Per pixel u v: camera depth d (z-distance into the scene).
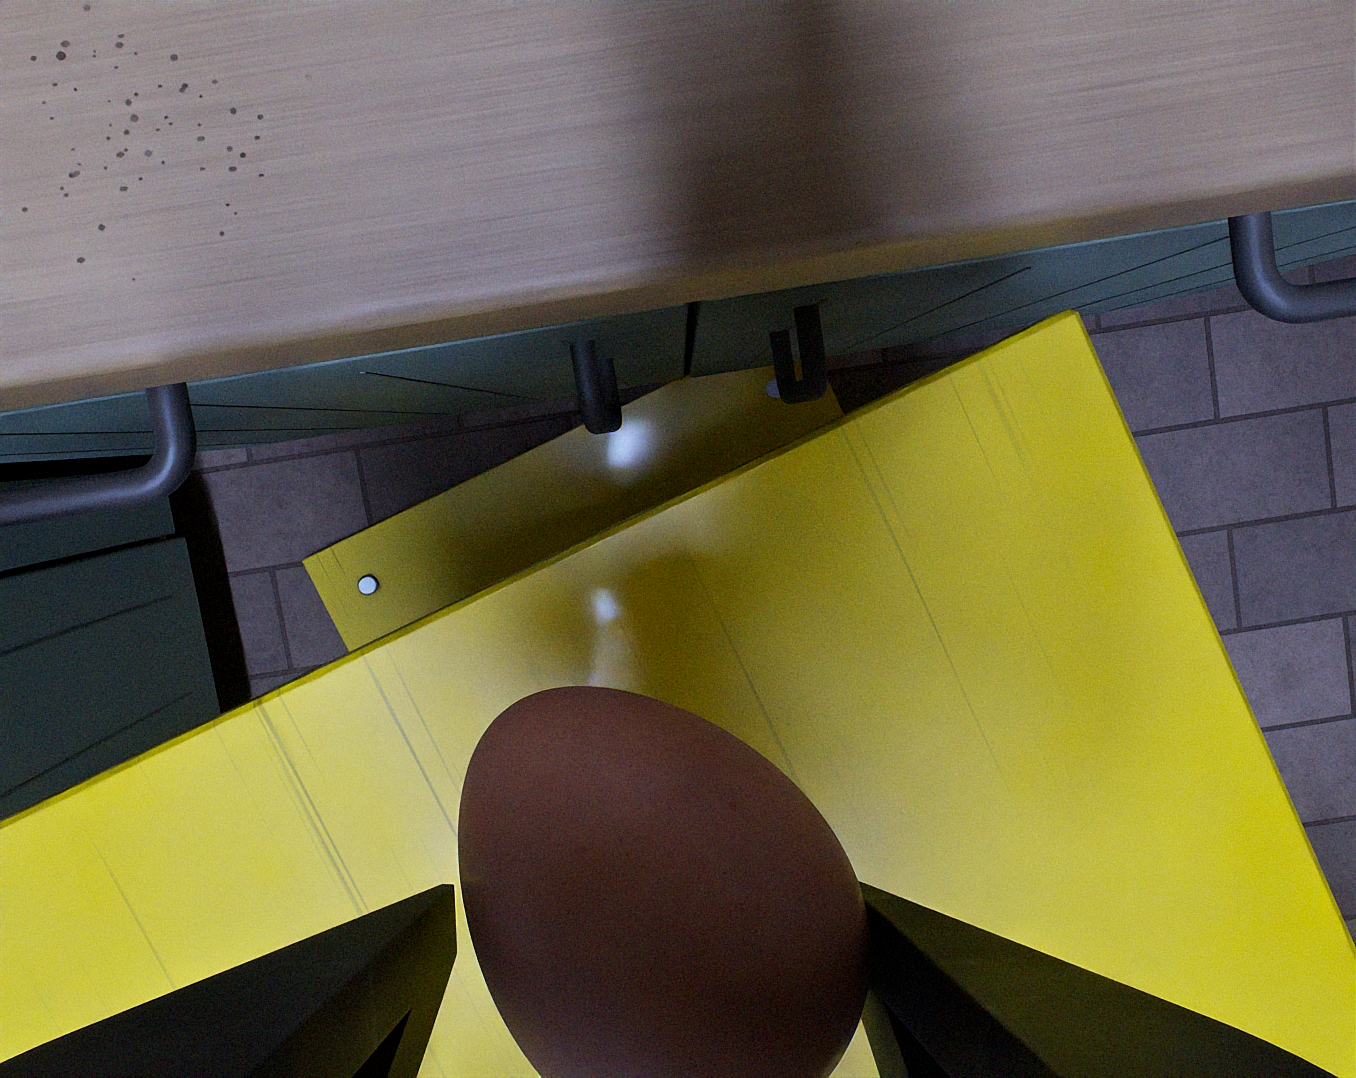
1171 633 0.249
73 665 0.782
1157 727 0.251
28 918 0.255
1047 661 0.250
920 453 0.245
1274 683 1.099
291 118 0.172
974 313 0.659
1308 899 0.255
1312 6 0.170
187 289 0.174
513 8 0.170
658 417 1.059
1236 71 0.171
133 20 0.170
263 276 0.174
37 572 0.757
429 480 1.077
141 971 0.256
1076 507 0.246
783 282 0.201
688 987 0.106
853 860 0.254
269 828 0.253
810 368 0.431
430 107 0.171
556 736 0.123
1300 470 1.078
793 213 0.173
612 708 0.127
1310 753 1.106
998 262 0.377
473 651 0.249
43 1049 0.083
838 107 0.172
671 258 0.174
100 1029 0.087
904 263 0.201
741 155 0.172
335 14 0.170
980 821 0.253
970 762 0.252
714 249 0.174
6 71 0.171
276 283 0.174
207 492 1.077
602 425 0.441
